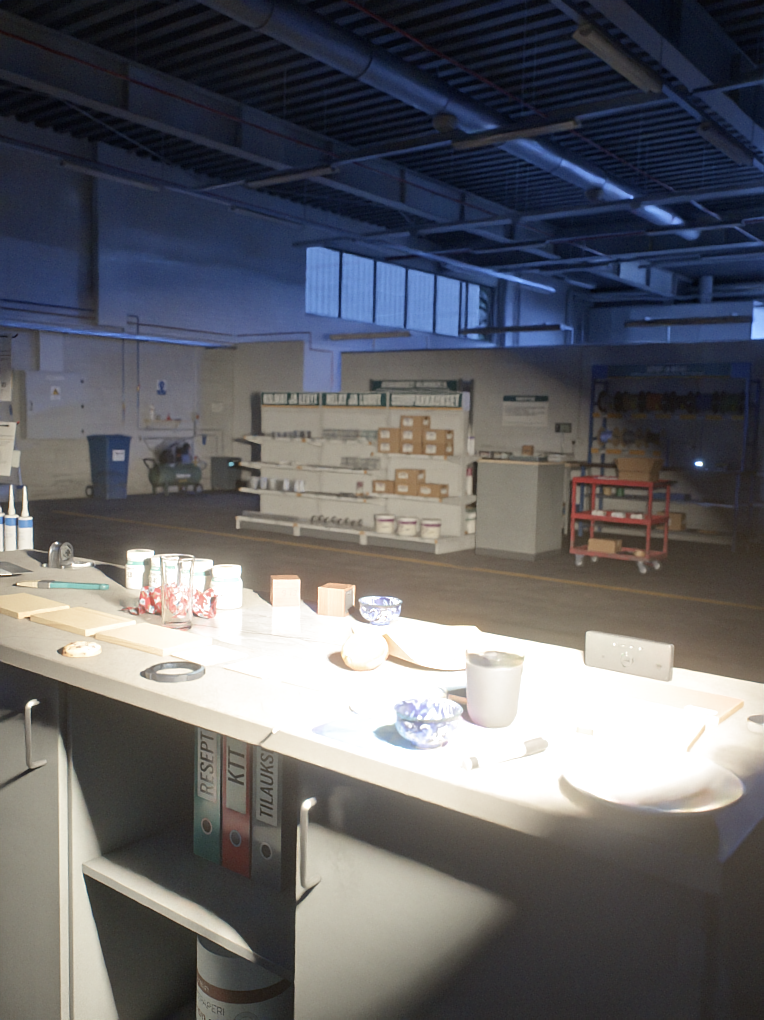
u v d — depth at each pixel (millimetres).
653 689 1510
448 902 1191
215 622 1968
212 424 17205
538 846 1105
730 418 10492
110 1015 1842
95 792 1772
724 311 25448
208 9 9811
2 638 1790
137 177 11822
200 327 16797
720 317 10233
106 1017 1834
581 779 1116
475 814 1119
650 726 1324
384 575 8260
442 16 9864
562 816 1047
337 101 12540
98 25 10422
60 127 14077
